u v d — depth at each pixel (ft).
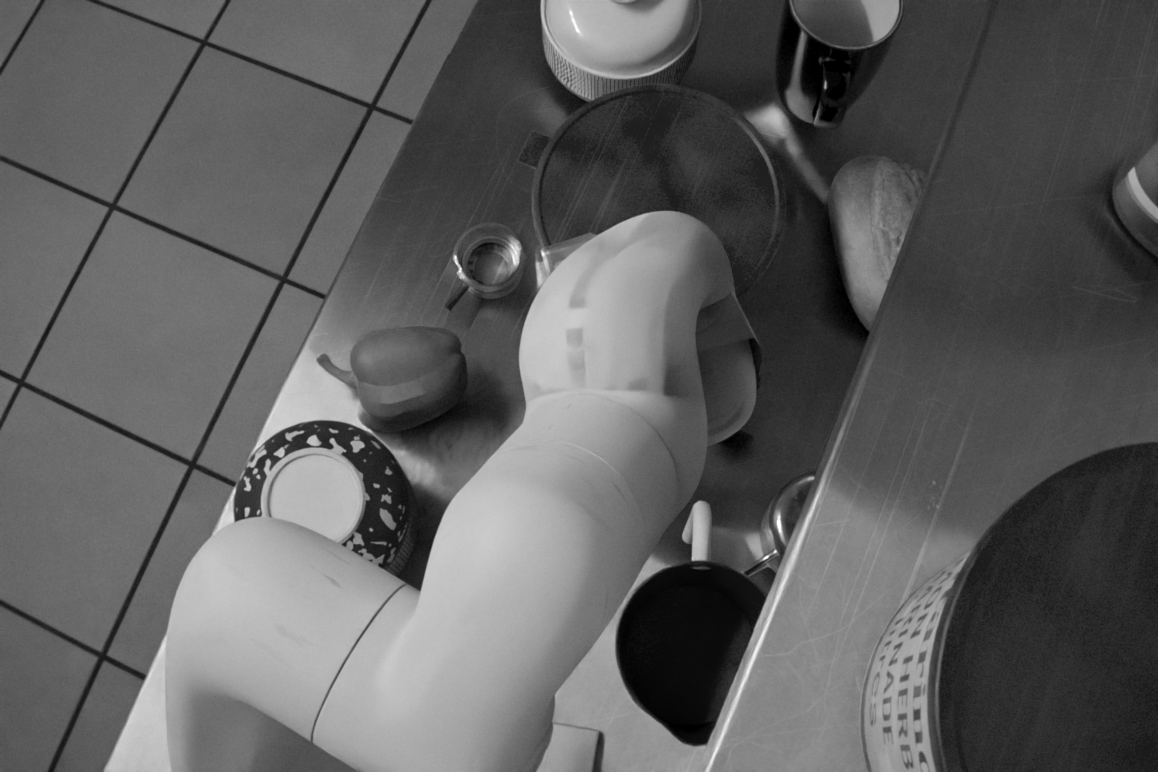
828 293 3.618
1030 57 1.917
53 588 6.310
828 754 1.654
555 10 3.488
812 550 1.724
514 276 3.527
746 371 2.393
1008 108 1.894
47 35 7.115
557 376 2.058
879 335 1.802
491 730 1.784
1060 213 1.851
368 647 1.847
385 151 6.927
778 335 3.586
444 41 7.100
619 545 1.785
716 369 2.354
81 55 7.080
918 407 1.775
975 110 1.892
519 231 3.659
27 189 6.869
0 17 7.150
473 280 3.581
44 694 6.171
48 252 6.775
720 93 3.774
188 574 1.928
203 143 6.939
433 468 3.485
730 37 3.822
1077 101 1.899
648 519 1.894
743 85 3.781
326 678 1.838
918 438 1.764
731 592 3.094
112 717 6.149
